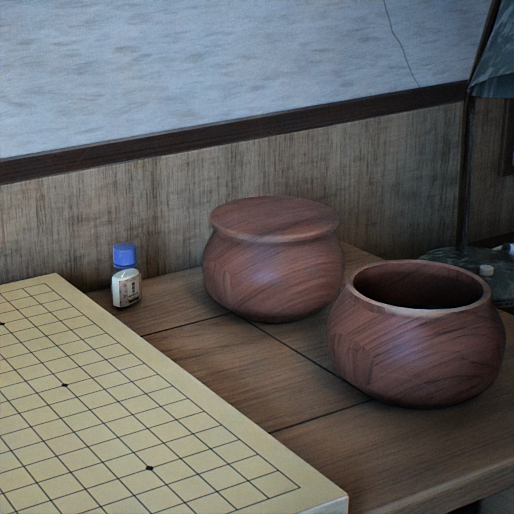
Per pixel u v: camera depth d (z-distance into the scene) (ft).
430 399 2.322
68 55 3.045
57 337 2.676
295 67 3.429
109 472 2.046
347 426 2.354
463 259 3.582
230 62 3.308
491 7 3.259
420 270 2.586
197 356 2.742
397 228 3.836
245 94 3.369
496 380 2.526
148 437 2.168
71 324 2.751
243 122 3.380
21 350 2.612
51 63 3.027
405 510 2.068
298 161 3.536
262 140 3.442
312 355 2.711
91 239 3.248
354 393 2.501
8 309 2.873
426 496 2.089
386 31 3.561
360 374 2.384
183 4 3.171
